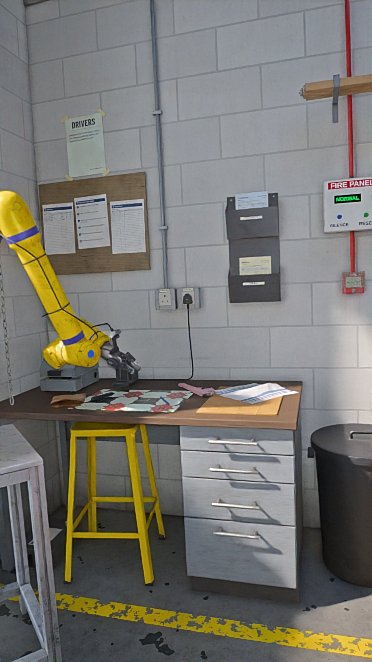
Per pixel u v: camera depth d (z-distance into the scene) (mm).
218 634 1593
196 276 2268
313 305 2135
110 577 1942
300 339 2168
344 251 2073
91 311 2441
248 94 2106
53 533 2139
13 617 1719
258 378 2243
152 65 2208
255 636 1575
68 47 2310
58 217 2410
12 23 2251
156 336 2359
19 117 2303
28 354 2351
